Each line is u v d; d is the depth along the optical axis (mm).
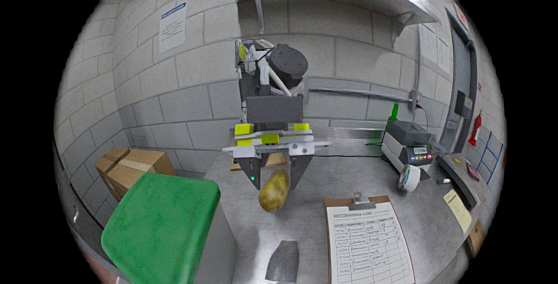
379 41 455
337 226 292
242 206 365
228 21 465
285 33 498
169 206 141
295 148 234
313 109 661
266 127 242
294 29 484
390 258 175
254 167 248
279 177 255
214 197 163
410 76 506
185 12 407
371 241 234
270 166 520
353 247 233
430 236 167
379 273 154
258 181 253
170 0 339
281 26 480
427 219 220
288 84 197
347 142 662
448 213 185
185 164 894
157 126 750
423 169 374
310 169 501
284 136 251
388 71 523
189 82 612
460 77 411
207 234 126
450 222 152
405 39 408
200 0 384
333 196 385
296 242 262
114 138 665
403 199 320
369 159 529
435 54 376
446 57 342
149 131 775
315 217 328
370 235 249
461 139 677
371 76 551
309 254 240
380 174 442
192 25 458
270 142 232
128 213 106
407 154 381
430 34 317
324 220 317
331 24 455
